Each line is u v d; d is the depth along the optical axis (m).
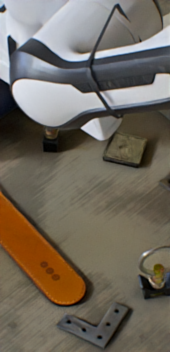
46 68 0.860
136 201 1.158
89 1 0.906
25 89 0.884
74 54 0.859
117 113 0.848
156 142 1.229
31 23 0.962
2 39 1.037
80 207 1.151
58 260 1.087
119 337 1.022
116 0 0.905
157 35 0.787
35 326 1.031
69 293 1.055
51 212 1.145
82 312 1.044
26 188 1.172
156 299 1.057
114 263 1.091
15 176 1.186
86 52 0.877
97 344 1.010
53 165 1.199
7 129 1.244
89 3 0.904
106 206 1.152
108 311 1.040
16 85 0.893
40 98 0.879
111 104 0.842
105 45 0.889
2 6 1.054
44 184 1.177
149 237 1.119
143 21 0.914
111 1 0.904
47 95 0.873
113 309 1.042
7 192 1.167
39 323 1.033
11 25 0.998
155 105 0.809
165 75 0.777
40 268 1.079
